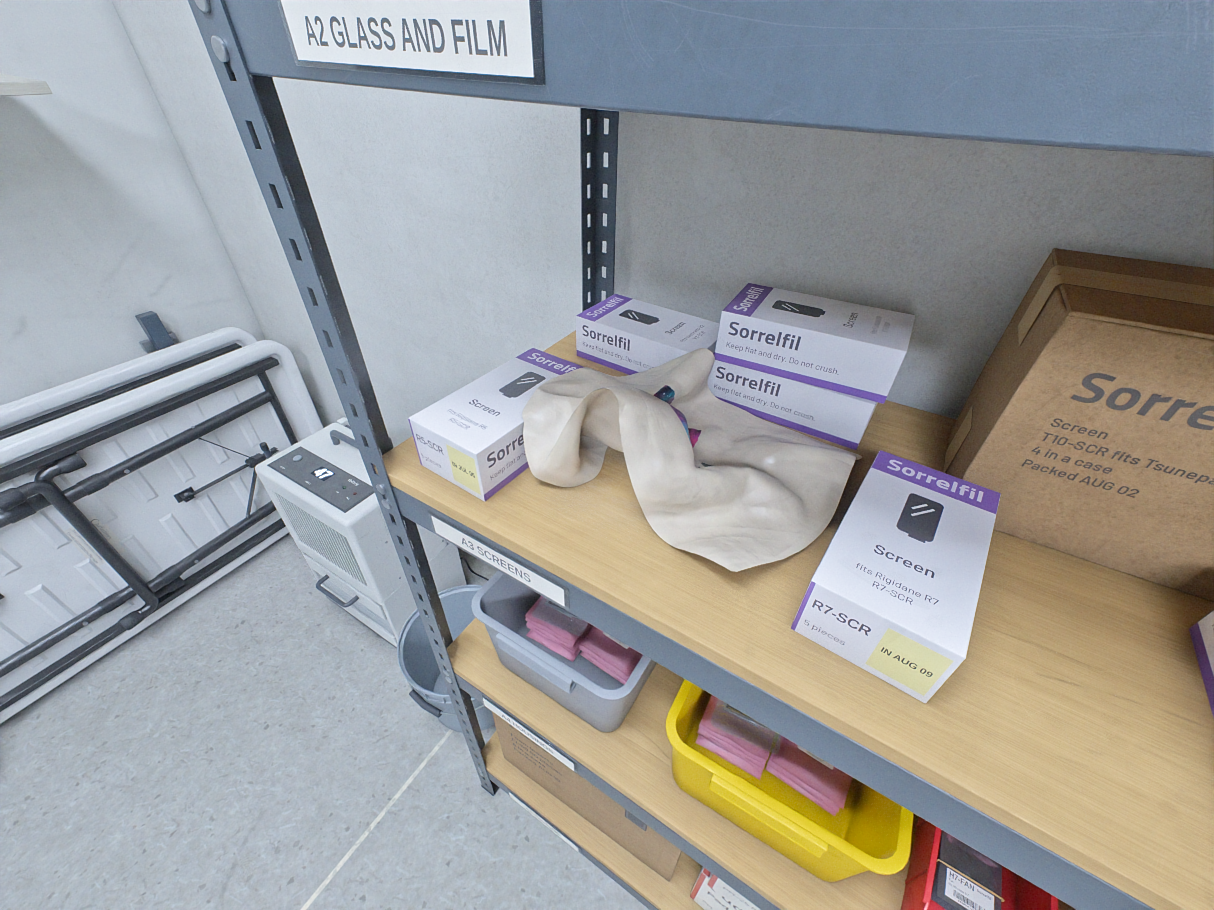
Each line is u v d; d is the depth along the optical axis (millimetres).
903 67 166
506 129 796
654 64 203
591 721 721
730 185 665
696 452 577
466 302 1055
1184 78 139
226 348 1494
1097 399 397
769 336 570
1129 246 504
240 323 1588
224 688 1334
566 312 926
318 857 1068
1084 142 154
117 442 1235
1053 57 148
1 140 1095
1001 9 149
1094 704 369
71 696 1318
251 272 1478
